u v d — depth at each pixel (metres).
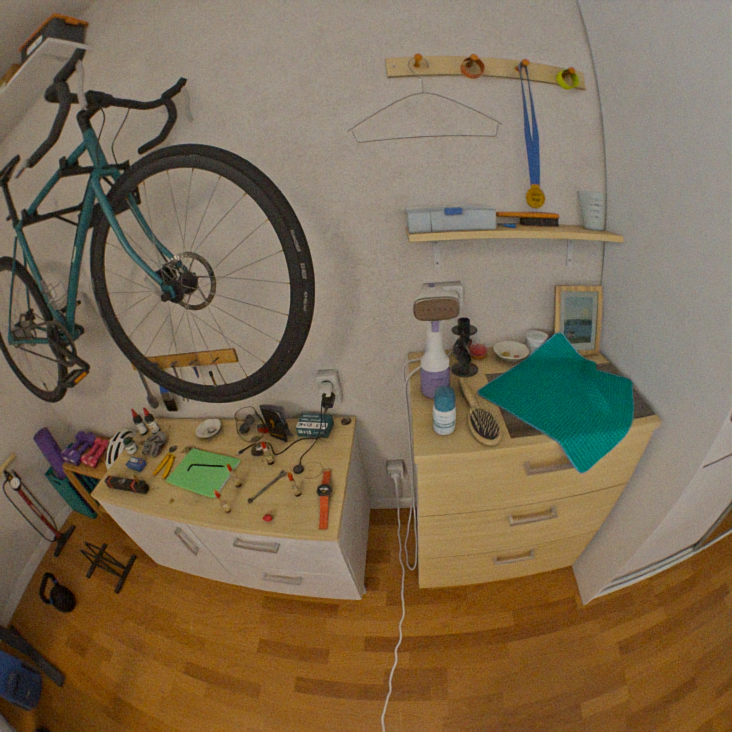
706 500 0.555
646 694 0.361
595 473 0.661
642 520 0.608
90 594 0.907
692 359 0.472
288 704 0.645
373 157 0.761
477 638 0.824
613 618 0.708
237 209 0.845
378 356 1.052
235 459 0.991
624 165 0.585
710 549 0.716
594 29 0.416
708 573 0.630
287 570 0.878
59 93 0.266
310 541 0.759
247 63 0.619
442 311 0.640
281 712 0.613
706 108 0.237
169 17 0.490
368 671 0.768
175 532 0.801
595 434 0.587
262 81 0.652
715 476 0.499
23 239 0.617
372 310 0.977
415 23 0.547
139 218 0.652
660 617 0.607
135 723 0.409
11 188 0.730
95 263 0.660
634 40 0.312
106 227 0.615
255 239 0.888
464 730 0.512
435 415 0.663
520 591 0.951
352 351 1.049
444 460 0.635
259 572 0.918
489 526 0.772
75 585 0.923
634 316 0.693
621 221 0.675
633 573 0.770
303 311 0.703
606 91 0.523
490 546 0.829
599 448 0.587
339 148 0.753
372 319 0.991
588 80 0.555
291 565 0.853
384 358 1.054
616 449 0.620
